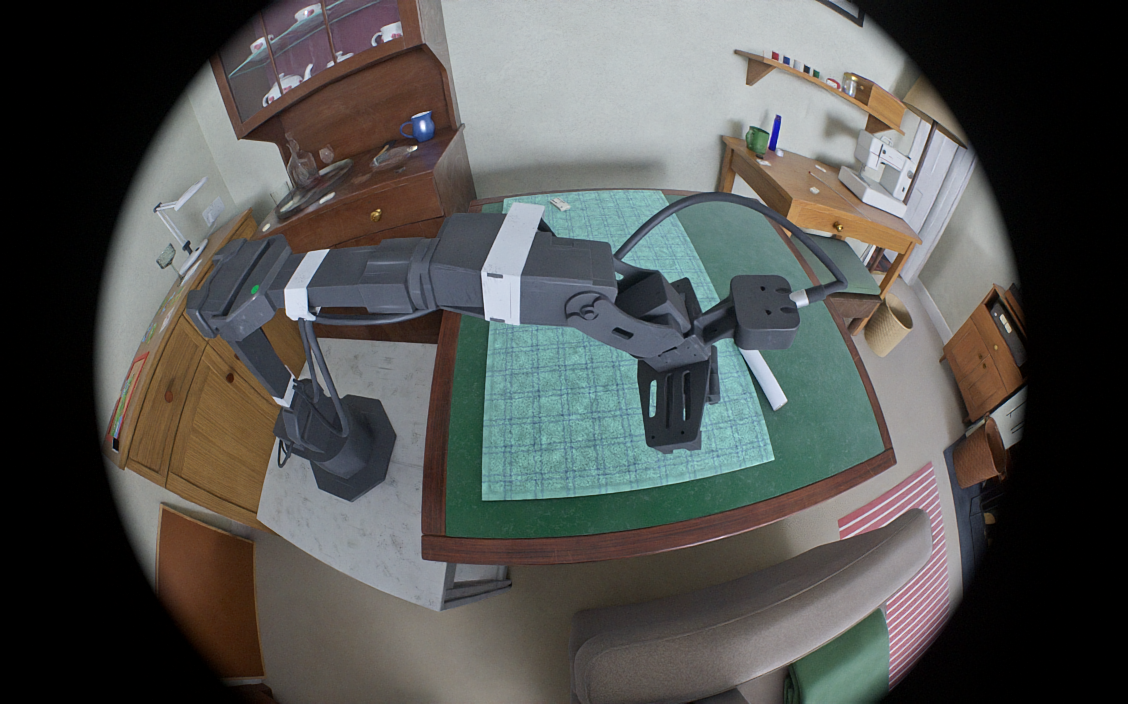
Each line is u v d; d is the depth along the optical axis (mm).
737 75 739
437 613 821
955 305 1065
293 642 632
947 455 819
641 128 1005
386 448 527
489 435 426
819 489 347
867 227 750
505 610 838
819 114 774
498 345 501
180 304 452
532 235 197
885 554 302
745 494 363
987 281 671
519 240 194
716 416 422
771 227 669
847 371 444
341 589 829
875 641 246
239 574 681
